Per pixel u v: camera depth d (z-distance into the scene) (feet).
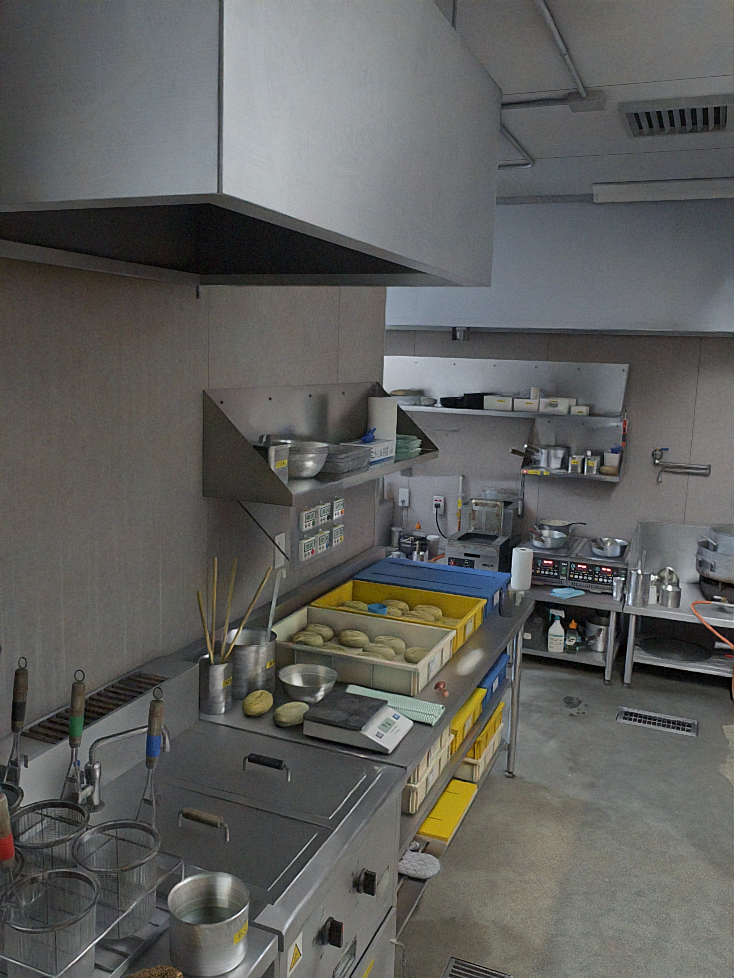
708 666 15.405
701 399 16.453
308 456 8.447
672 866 9.971
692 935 8.778
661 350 16.620
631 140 10.646
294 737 7.269
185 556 7.896
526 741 13.098
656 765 12.462
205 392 7.901
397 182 4.545
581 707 14.454
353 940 6.098
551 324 14.746
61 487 6.284
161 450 7.396
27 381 5.876
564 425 17.549
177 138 3.036
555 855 10.112
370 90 4.103
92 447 6.561
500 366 17.910
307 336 9.824
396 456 10.816
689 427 16.607
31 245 5.584
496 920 8.907
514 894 9.350
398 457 10.718
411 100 4.626
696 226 13.653
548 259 14.634
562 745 13.004
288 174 3.424
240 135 3.067
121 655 7.138
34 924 4.478
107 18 3.084
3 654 5.903
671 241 13.828
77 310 6.269
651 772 12.243
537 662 16.527
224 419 7.859
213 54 2.936
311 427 10.132
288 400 9.516
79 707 5.140
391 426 10.781
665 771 12.288
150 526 7.349
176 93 3.013
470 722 10.056
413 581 11.108
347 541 11.520
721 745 13.191
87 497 6.561
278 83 3.284
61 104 3.214
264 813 6.047
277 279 7.124
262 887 5.204
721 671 15.158
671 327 13.991
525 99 9.112
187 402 7.695
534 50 7.656
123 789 6.323
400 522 19.304
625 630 17.629
